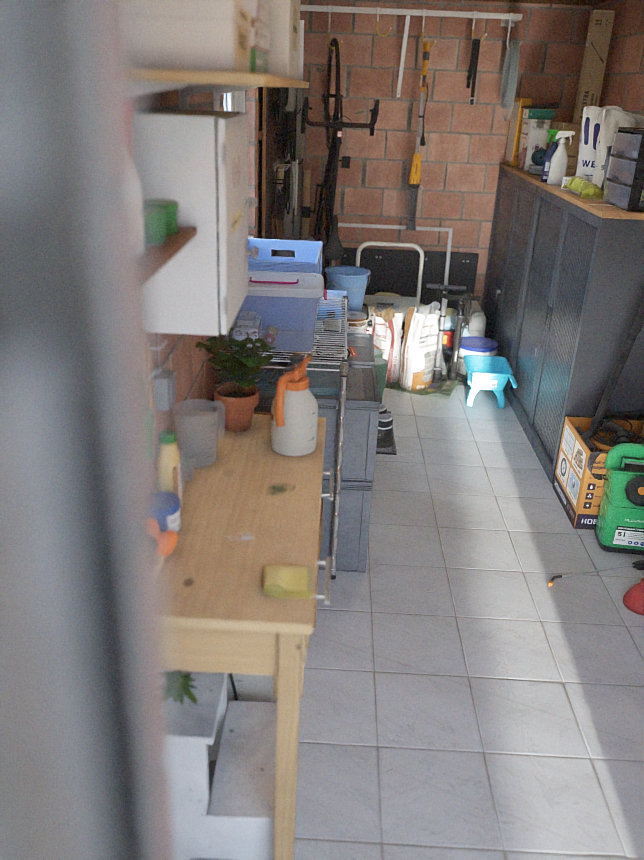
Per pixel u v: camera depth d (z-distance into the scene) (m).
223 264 1.645
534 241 4.442
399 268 5.750
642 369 3.510
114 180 0.153
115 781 0.215
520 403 4.562
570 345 3.644
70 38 0.137
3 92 0.133
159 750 0.226
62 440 0.170
